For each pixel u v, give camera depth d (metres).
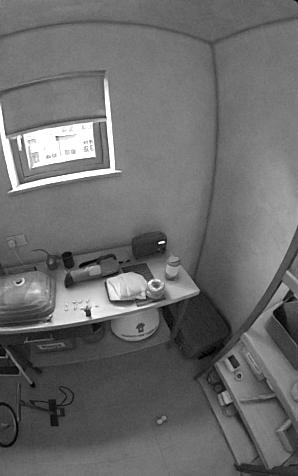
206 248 1.640
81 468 0.587
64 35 0.568
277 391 0.385
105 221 1.328
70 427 0.907
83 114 0.917
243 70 0.605
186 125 1.052
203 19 0.410
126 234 1.429
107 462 0.646
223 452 0.548
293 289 0.409
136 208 1.327
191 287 1.026
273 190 0.786
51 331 0.892
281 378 0.410
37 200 1.125
